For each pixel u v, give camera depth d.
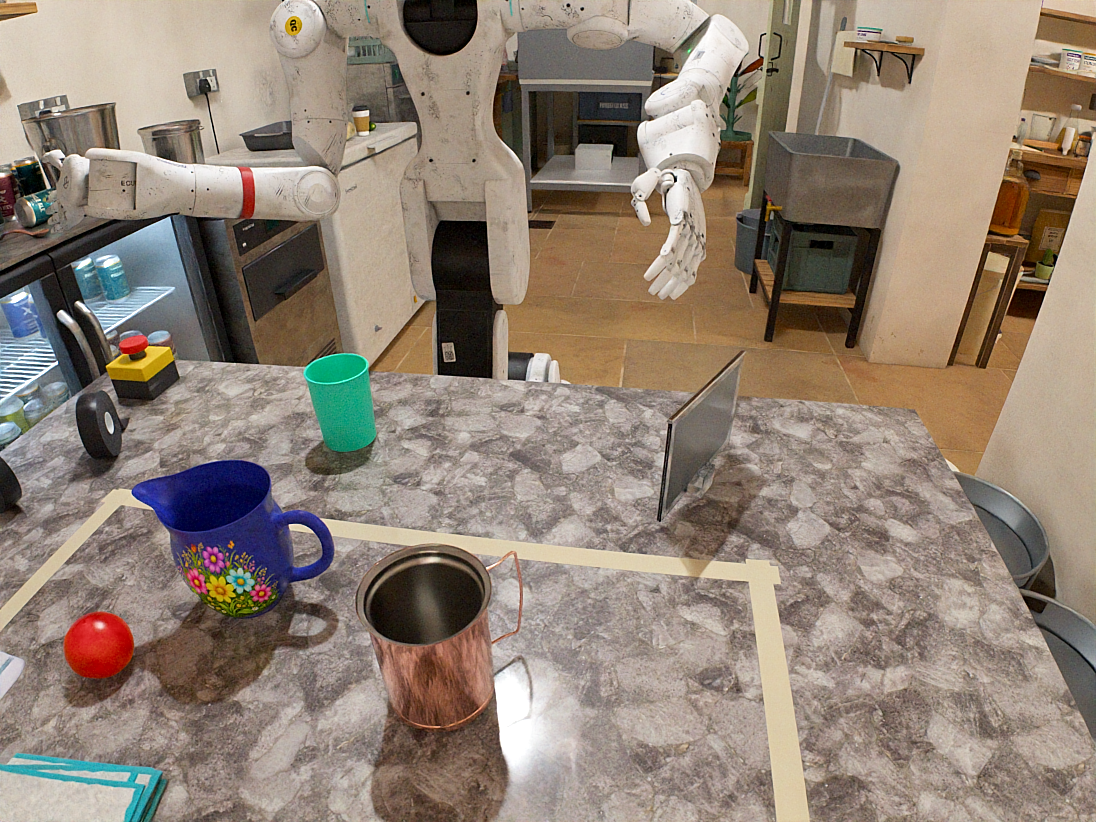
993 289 2.433
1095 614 1.078
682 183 0.744
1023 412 1.412
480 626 0.415
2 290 0.984
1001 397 2.312
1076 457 1.194
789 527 0.636
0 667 0.474
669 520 0.648
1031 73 2.755
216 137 2.300
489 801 0.407
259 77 2.510
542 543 0.622
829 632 0.522
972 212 2.154
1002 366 2.534
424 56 0.913
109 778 0.390
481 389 0.877
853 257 2.577
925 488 0.684
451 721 0.440
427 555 0.458
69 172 0.813
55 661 0.486
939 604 0.542
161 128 1.641
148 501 0.492
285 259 1.810
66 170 0.819
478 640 0.417
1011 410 1.467
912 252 2.277
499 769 0.427
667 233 4.092
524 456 0.744
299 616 0.542
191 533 0.458
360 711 0.465
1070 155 2.537
